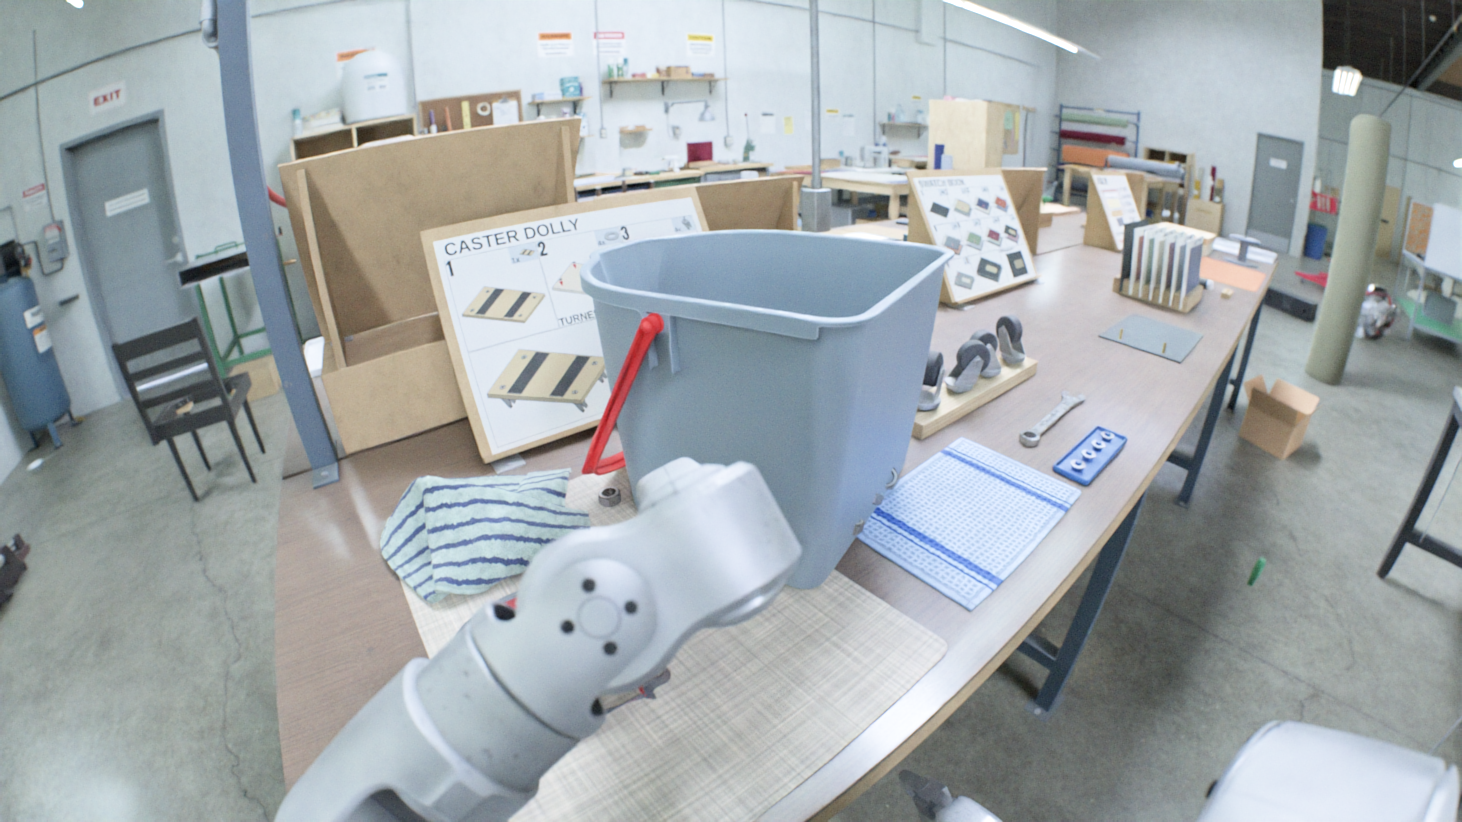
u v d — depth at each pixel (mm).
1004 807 980
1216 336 1101
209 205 3249
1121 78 8903
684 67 5272
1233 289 1508
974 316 1217
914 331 531
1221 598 1405
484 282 743
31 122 1923
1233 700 1073
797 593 510
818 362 400
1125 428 750
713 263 710
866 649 446
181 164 2984
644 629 175
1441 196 7263
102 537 1634
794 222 1138
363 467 714
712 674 429
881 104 7298
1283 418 2007
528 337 767
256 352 3153
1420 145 7323
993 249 1397
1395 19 4843
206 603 1434
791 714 392
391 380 759
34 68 1778
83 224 2583
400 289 836
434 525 538
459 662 163
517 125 760
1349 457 1969
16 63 1631
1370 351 3264
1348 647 1080
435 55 4015
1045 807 959
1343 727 866
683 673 430
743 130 6163
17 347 2001
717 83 5759
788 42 6093
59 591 1272
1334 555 1436
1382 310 3340
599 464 643
